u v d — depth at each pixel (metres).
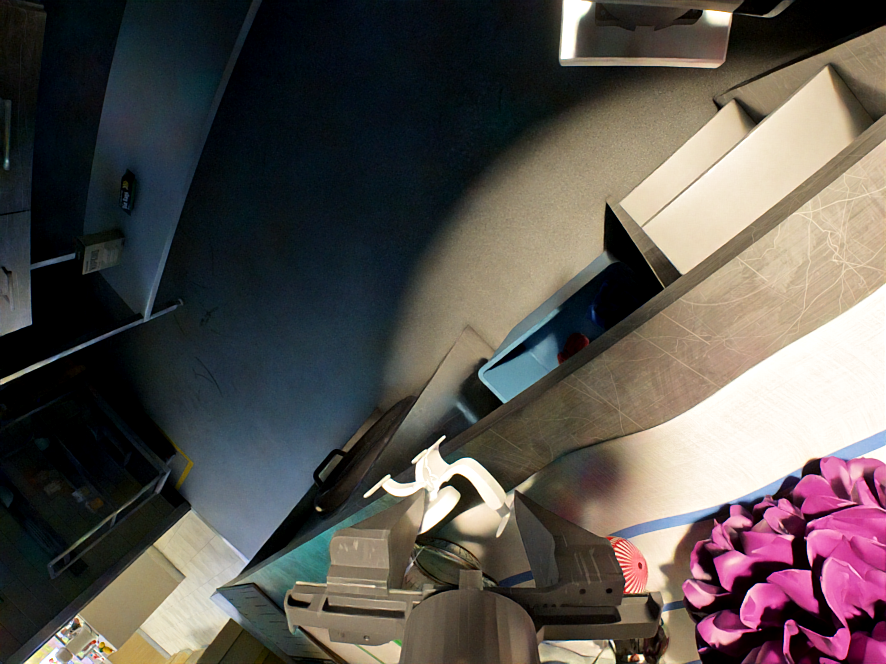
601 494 0.321
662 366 0.261
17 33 0.559
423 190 1.202
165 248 1.415
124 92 1.181
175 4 0.988
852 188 0.182
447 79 1.047
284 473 2.139
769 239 0.208
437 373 1.038
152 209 1.348
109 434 2.442
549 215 1.101
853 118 0.432
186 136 1.160
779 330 0.224
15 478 2.191
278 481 2.200
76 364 2.678
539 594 0.149
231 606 0.831
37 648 1.802
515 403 0.333
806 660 0.168
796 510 0.226
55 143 1.770
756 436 0.254
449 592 0.140
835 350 0.214
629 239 1.049
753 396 0.244
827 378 0.222
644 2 0.105
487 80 1.013
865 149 0.177
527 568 0.394
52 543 1.932
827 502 0.201
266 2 1.123
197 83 1.068
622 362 0.270
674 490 0.295
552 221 1.104
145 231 1.411
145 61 1.102
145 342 2.142
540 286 1.194
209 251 1.643
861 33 0.346
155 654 7.144
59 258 1.526
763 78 0.591
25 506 1.805
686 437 0.273
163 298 1.904
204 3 0.958
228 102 1.315
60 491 2.335
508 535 0.382
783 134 0.473
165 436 2.533
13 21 0.542
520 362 1.213
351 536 0.166
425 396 0.946
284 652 0.831
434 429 0.892
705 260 0.248
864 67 0.373
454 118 1.083
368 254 1.364
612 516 0.327
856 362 0.212
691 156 0.823
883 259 0.188
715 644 0.222
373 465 0.720
